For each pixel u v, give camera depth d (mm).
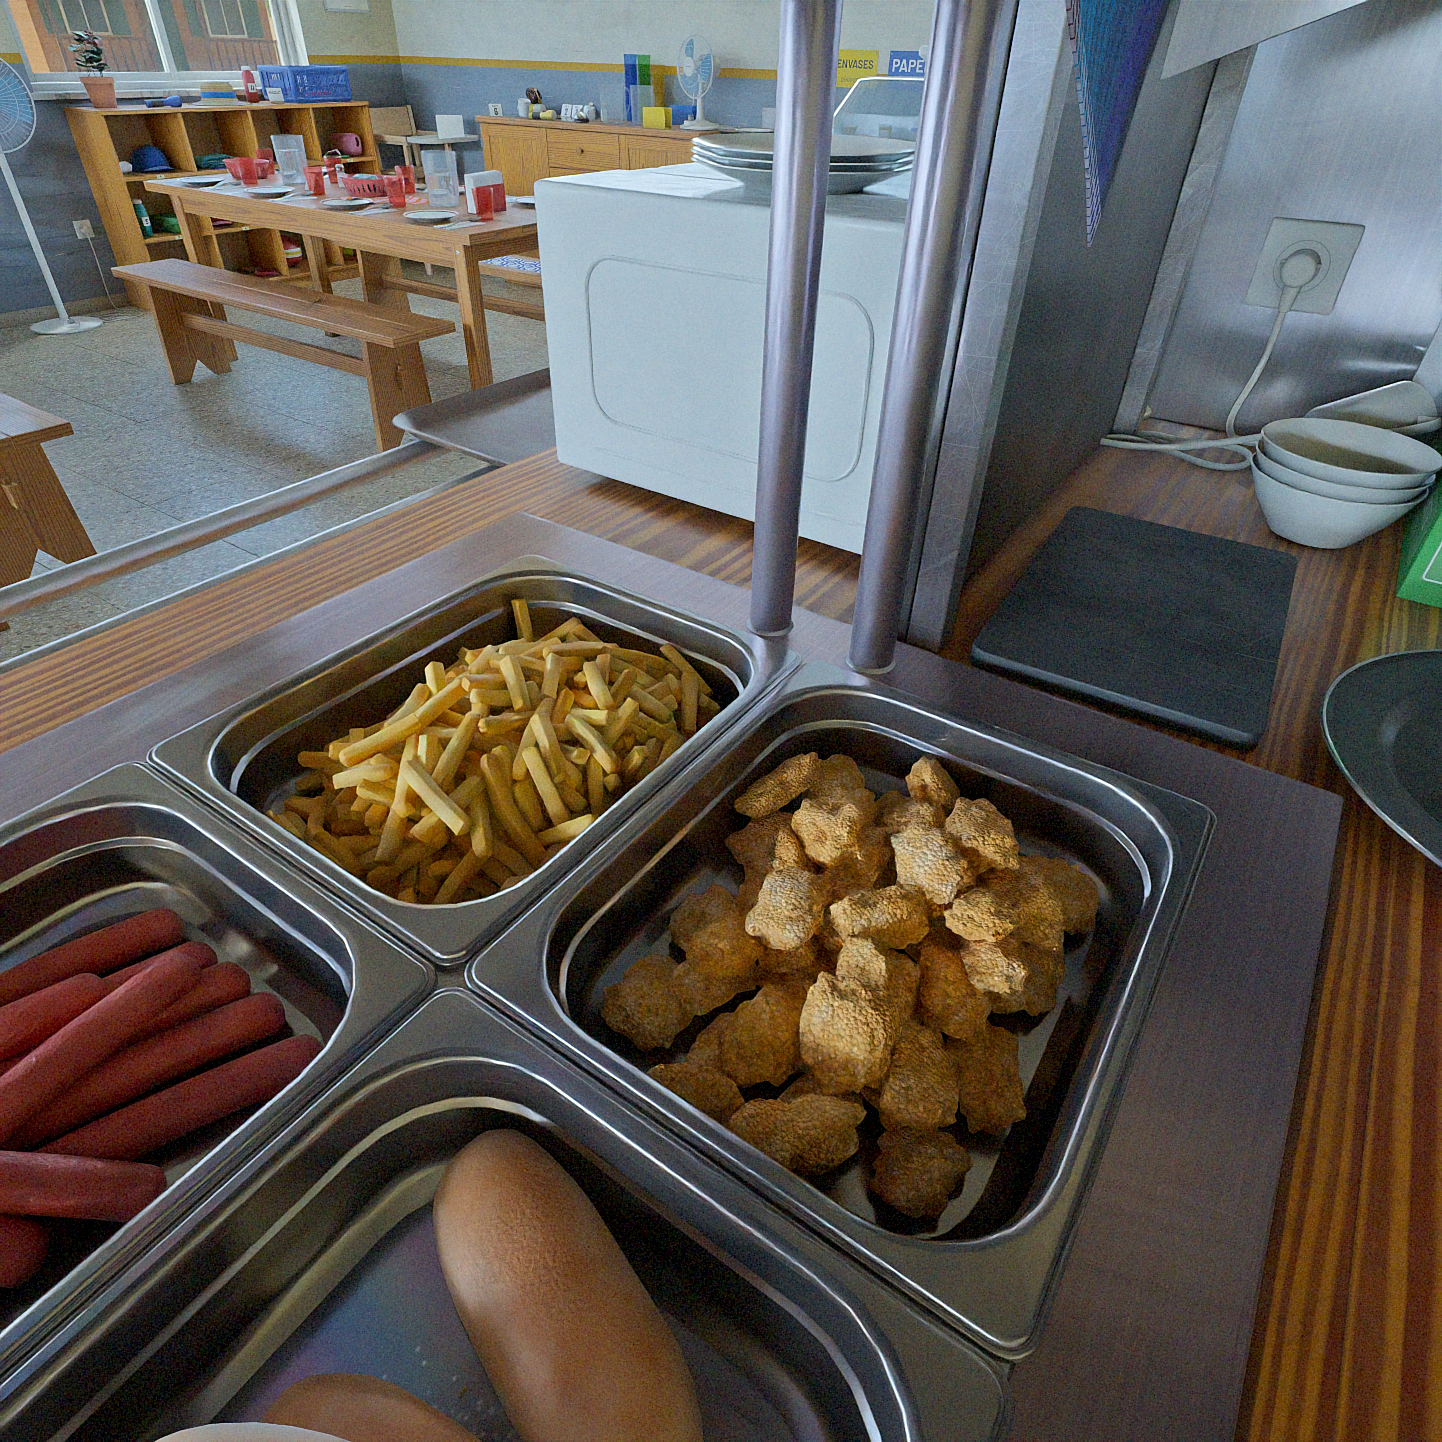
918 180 442
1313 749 570
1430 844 480
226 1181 327
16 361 4194
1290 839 487
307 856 454
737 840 532
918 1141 391
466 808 505
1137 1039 381
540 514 831
